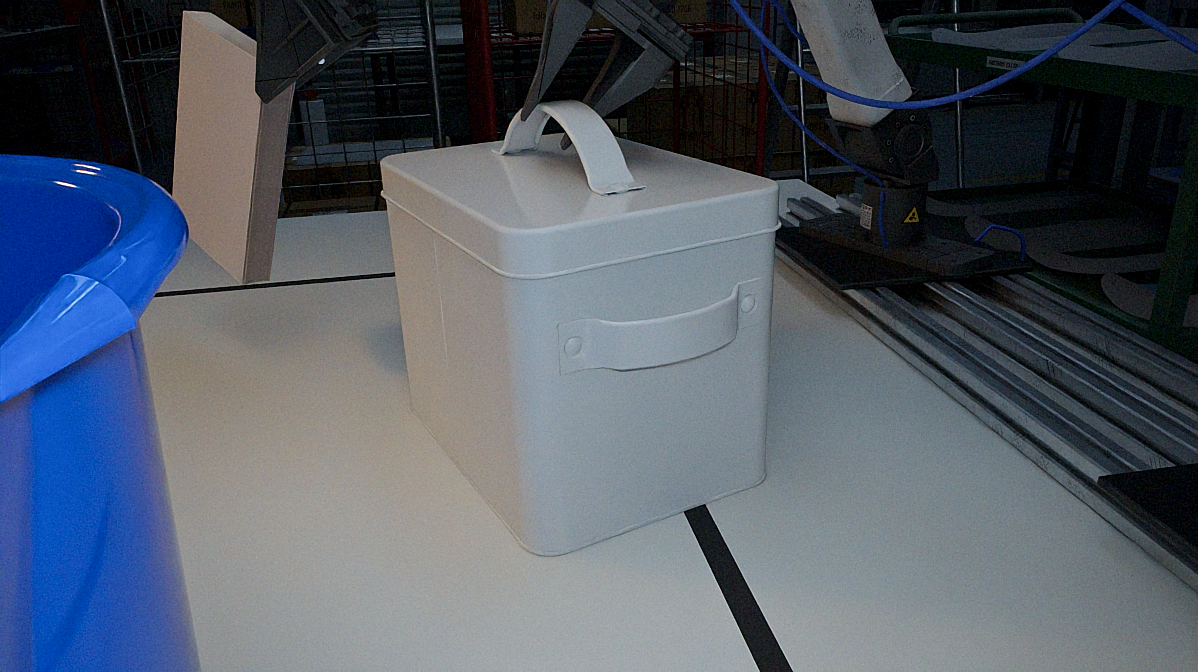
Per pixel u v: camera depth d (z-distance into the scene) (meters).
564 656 0.443
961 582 0.484
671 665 0.435
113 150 5.521
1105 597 0.469
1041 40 1.669
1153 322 1.327
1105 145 3.603
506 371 0.489
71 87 6.108
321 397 0.726
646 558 0.514
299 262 1.072
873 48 0.808
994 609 0.463
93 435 0.185
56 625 0.176
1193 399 0.625
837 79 0.822
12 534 0.157
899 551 0.511
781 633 0.453
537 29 2.236
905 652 0.437
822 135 3.369
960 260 0.844
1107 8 0.461
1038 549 0.508
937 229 0.976
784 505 0.558
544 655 0.444
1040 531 0.524
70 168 0.268
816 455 0.613
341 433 0.668
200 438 0.668
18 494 0.159
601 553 0.520
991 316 0.754
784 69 2.600
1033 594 0.473
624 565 0.508
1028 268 0.852
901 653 0.437
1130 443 0.597
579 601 0.481
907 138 0.839
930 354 0.709
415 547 0.532
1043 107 6.569
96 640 0.188
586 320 0.473
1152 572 0.486
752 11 6.766
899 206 0.880
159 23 6.063
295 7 0.638
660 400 0.519
